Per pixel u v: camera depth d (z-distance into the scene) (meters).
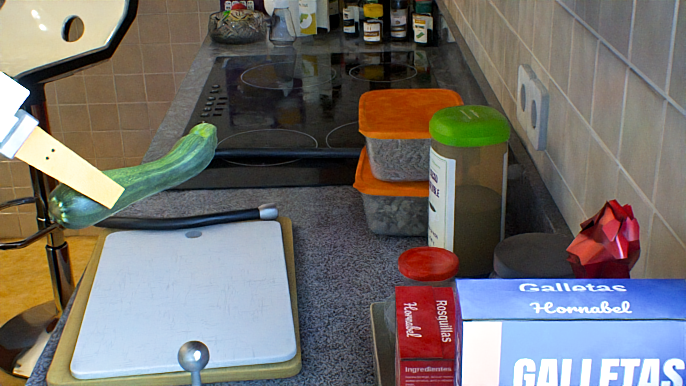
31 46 2.425
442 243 1.149
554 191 1.127
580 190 1.004
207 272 1.138
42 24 2.456
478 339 0.602
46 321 2.618
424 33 2.198
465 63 1.738
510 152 1.304
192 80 2.004
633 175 0.820
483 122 1.089
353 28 2.319
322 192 1.416
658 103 0.750
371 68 2.039
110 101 3.040
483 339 0.601
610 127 0.885
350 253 1.224
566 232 1.044
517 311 0.601
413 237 1.263
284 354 0.966
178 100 1.873
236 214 1.267
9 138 0.613
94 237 3.226
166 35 2.952
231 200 1.397
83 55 2.146
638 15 0.794
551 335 0.598
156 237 1.234
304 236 1.275
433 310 0.787
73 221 0.678
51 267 2.512
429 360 0.723
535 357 0.605
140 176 0.721
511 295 0.621
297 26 2.334
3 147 0.612
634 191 0.819
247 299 1.074
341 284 1.147
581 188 1.000
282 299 1.072
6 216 3.206
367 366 0.980
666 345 0.597
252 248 1.196
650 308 0.600
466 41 1.857
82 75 3.005
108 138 3.093
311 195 1.406
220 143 1.619
